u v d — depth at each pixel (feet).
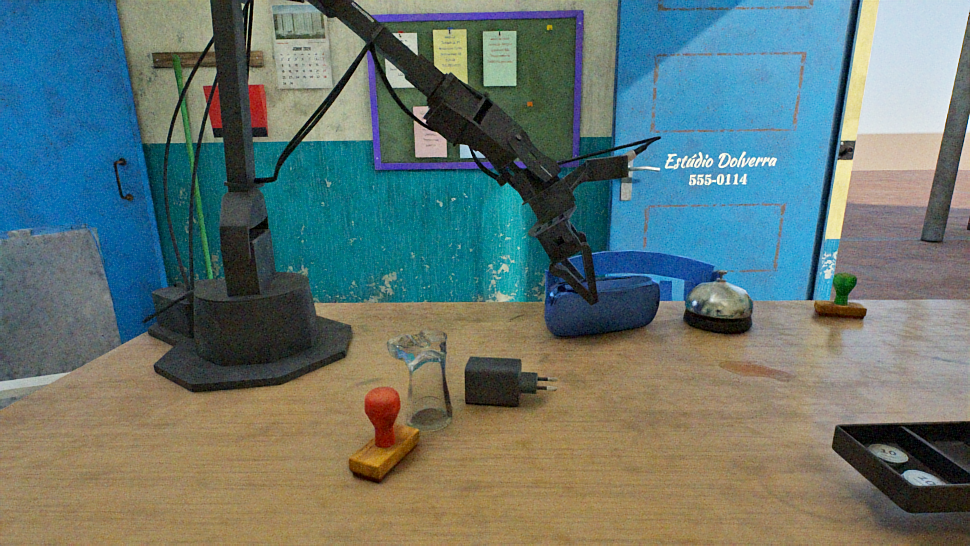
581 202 7.741
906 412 1.515
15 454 1.372
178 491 1.216
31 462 1.337
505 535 1.066
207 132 7.619
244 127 1.791
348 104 7.462
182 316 2.087
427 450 1.363
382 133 7.517
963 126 17.475
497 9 7.081
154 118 7.587
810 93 6.710
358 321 2.352
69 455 1.364
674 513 1.122
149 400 1.652
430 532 1.078
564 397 1.632
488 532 1.075
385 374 1.812
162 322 2.219
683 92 6.680
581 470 1.272
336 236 7.979
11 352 6.057
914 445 1.131
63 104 7.024
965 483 1.013
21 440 1.437
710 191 7.032
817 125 6.816
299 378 1.791
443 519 1.114
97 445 1.408
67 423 1.522
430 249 7.993
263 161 7.708
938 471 1.073
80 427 1.499
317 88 7.415
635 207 7.081
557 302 2.036
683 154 6.900
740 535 1.057
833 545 1.028
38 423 1.524
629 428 1.453
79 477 1.273
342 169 7.708
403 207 7.833
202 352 1.885
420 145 7.484
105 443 1.417
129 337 7.898
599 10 7.051
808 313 2.370
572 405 1.583
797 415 1.508
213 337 1.805
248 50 1.921
